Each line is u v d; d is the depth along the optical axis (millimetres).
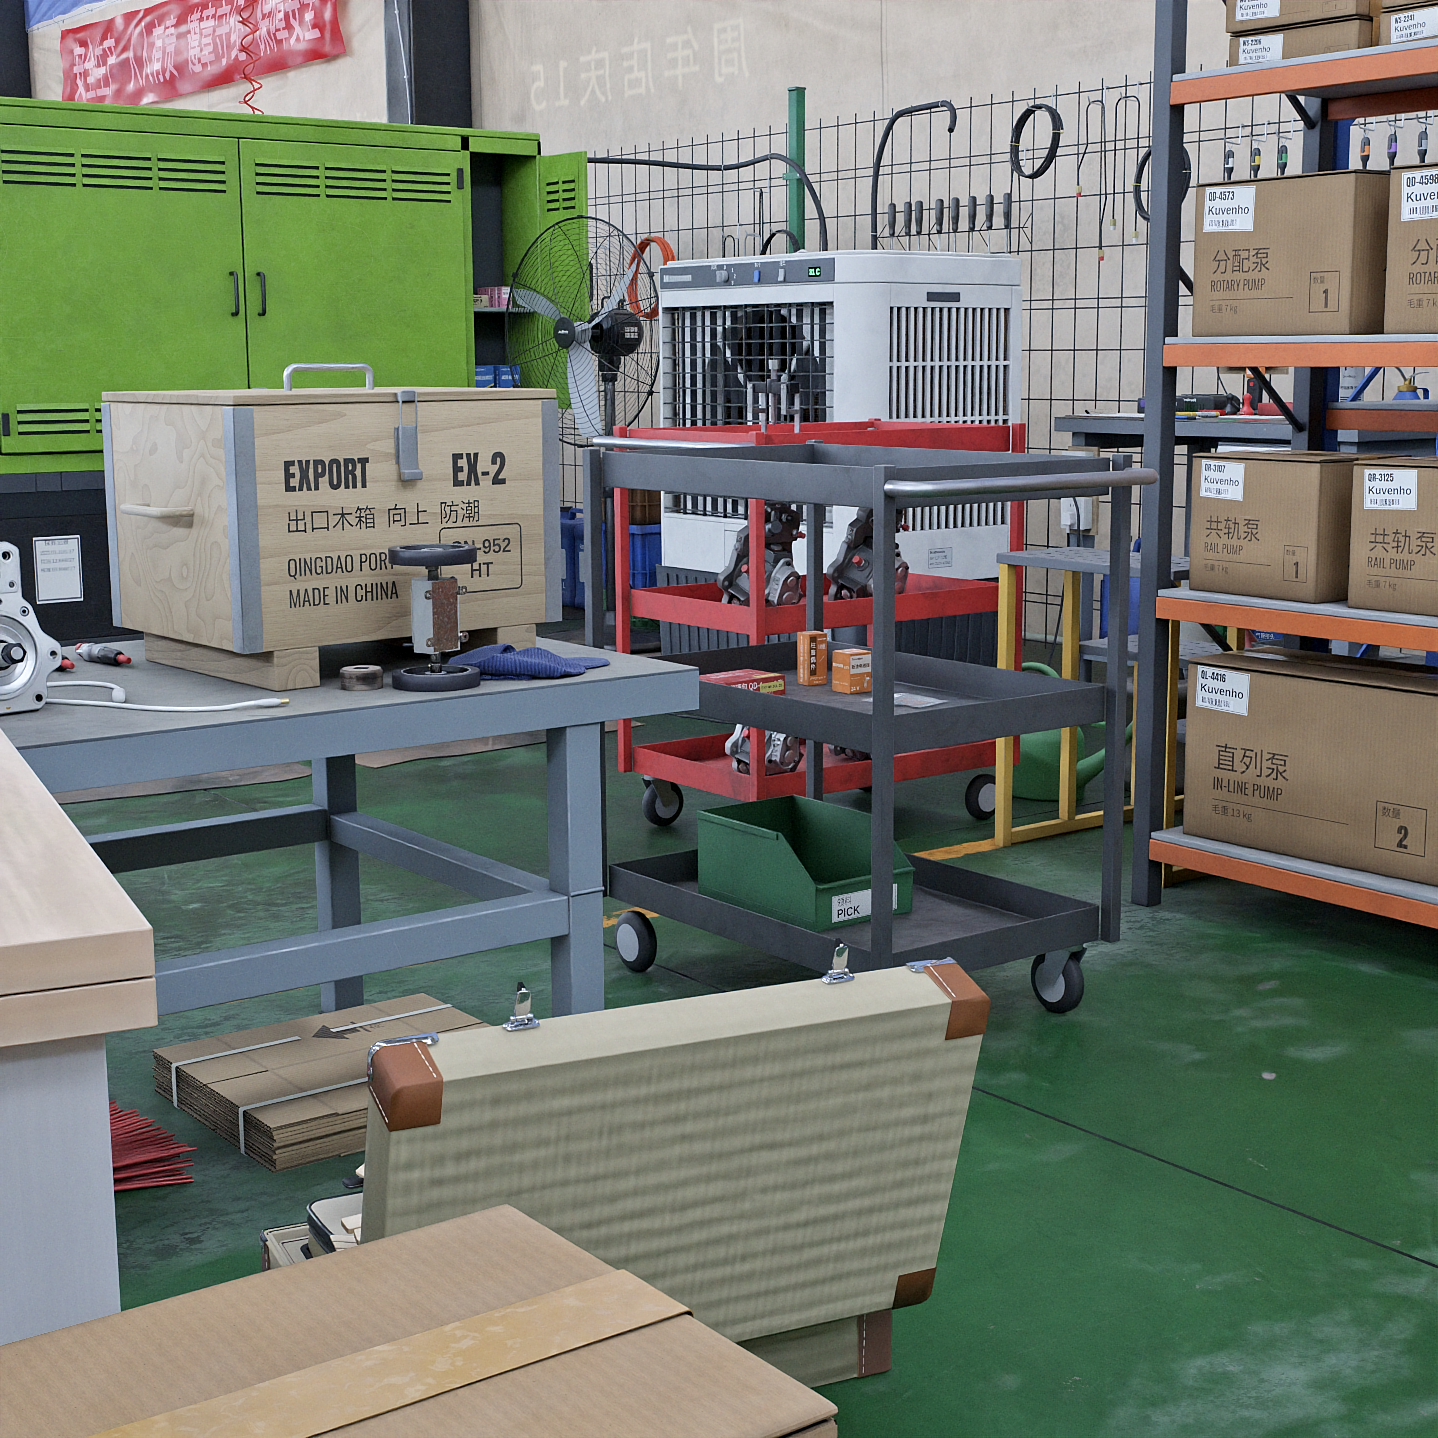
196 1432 765
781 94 8256
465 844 4355
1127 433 5614
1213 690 3697
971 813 4538
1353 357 3354
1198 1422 1987
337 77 11142
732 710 3124
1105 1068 2971
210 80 12188
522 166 7631
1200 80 3536
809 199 8203
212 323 6873
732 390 5929
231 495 2465
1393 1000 3273
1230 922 3726
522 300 7247
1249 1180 2566
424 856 2926
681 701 2690
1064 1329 2178
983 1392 2047
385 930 2479
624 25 9039
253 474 2466
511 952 3565
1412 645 3323
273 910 3844
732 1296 1902
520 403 2696
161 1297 2264
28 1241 934
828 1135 1864
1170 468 3714
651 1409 782
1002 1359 2114
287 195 6972
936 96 7584
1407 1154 2646
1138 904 3845
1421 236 3253
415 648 2556
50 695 2506
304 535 2520
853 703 3274
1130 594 5826
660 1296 873
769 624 4099
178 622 2612
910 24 7634
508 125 9867
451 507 2649
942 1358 2116
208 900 3918
